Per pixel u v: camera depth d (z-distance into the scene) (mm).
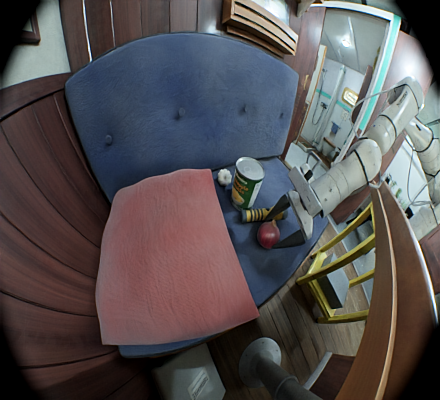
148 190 220
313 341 370
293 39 190
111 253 143
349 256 259
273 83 297
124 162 256
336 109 1199
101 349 78
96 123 154
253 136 412
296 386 114
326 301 409
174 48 155
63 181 101
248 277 251
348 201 732
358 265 598
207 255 166
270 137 448
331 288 386
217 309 134
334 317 316
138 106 198
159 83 193
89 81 87
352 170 116
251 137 412
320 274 424
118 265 134
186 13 125
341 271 415
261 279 249
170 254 154
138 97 185
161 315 116
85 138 151
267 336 458
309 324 448
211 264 160
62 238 86
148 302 117
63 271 70
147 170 309
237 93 291
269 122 397
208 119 315
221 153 407
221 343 448
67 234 103
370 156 77
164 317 116
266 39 214
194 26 163
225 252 185
